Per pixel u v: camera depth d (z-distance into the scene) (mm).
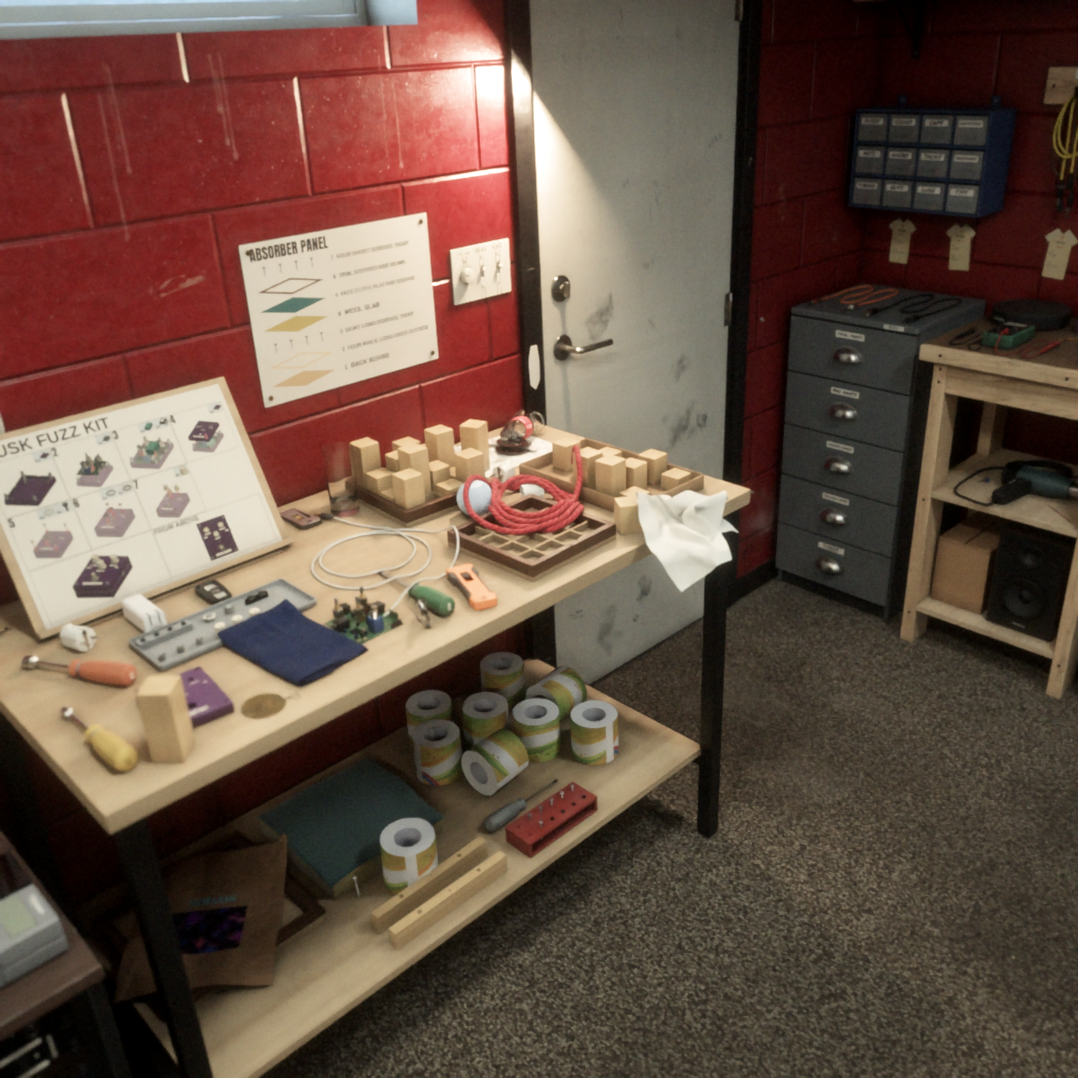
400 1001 2025
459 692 2586
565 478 2113
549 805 2105
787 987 2017
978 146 2812
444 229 2150
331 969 1801
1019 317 2806
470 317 2265
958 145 2852
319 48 1847
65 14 1701
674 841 2391
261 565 1825
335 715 1454
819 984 2020
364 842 2023
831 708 2827
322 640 1578
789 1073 1852
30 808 1816
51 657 1576
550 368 2482
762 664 3035
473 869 1947
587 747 2254
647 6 2365
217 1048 1668
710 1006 1985
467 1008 2004
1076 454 3037
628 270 2574
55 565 1646
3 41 1508
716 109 2630
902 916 2164
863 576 3201
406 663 1521
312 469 2093
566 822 2107
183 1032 1466
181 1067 1505
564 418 2566
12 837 1871
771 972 2051
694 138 2604
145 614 1613
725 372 2981
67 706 1432
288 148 1861
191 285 1809
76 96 1596
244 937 1854
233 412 1867
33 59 1541
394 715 2452
